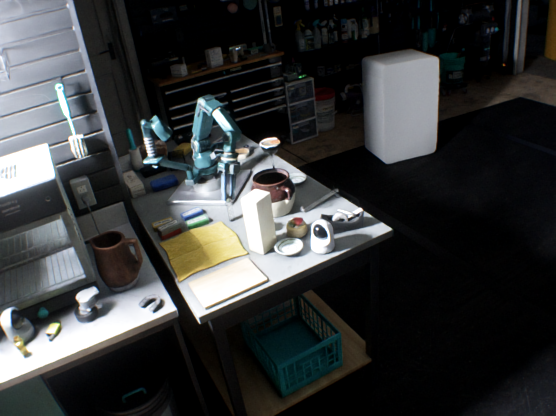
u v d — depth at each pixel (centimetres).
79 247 138.3
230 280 148.4
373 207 341.3
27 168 136.5
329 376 190.1
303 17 459.8
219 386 193.1
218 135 266.8
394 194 353.4
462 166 377.8
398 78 361.4
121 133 437.4
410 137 390.1
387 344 227.8
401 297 255.5
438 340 224.7
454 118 469.9
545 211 305.6
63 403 139.4
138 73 406.5
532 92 512.7
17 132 155.6
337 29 460.2
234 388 161.9
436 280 263.2
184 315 235.0
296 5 451.0
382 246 298.8
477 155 391.4
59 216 131.6
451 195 340.9
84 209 178.5
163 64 388.4
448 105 505.9
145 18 390.2
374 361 197.6
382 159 396.7
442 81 537.5
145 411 161.7
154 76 389.0
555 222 293.1
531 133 416.2
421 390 201.2
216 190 203.0
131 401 160.3
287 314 226.0
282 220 177.8
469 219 310.9
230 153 171.4
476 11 533.4
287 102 442.8
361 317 246.7
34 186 124.8
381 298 257.2
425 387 202.2
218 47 393.8
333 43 459.9
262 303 152.1
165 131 152.7
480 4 568.6
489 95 519.3
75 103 161.3
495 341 217.9
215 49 390.0
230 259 160.3
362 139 453.2
